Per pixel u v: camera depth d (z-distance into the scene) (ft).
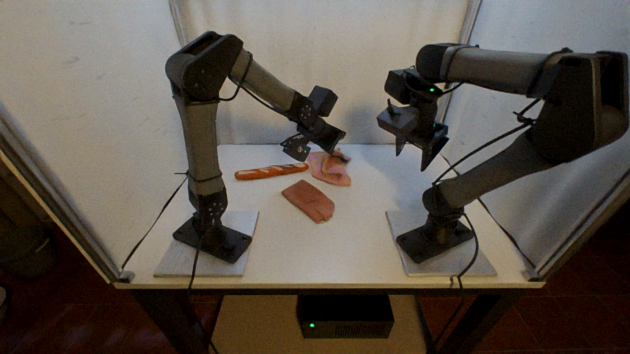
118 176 1.751
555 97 0.982
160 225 2.118
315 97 2.130
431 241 1.868
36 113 1.243
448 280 1.705
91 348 3.797
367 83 2.870
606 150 1.351
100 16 1.626
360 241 1.980
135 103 1.946
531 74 1.072
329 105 2.137
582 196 1.476
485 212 2.252
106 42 1.674
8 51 1.129
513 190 1.976
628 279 4.746
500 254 1.880
